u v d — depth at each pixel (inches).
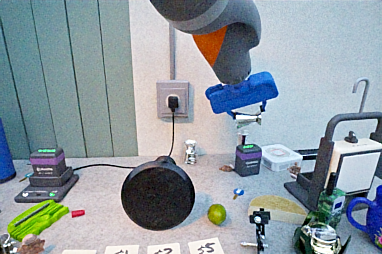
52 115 30.92
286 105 34.18
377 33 32.20
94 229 19.87
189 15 13.78
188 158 31.19
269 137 35.59
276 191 25.94
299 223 20.79
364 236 19.52
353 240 19.10
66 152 32.85
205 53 21.71
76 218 21.10
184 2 12.86
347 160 19.84
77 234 19.25
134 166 30.91
